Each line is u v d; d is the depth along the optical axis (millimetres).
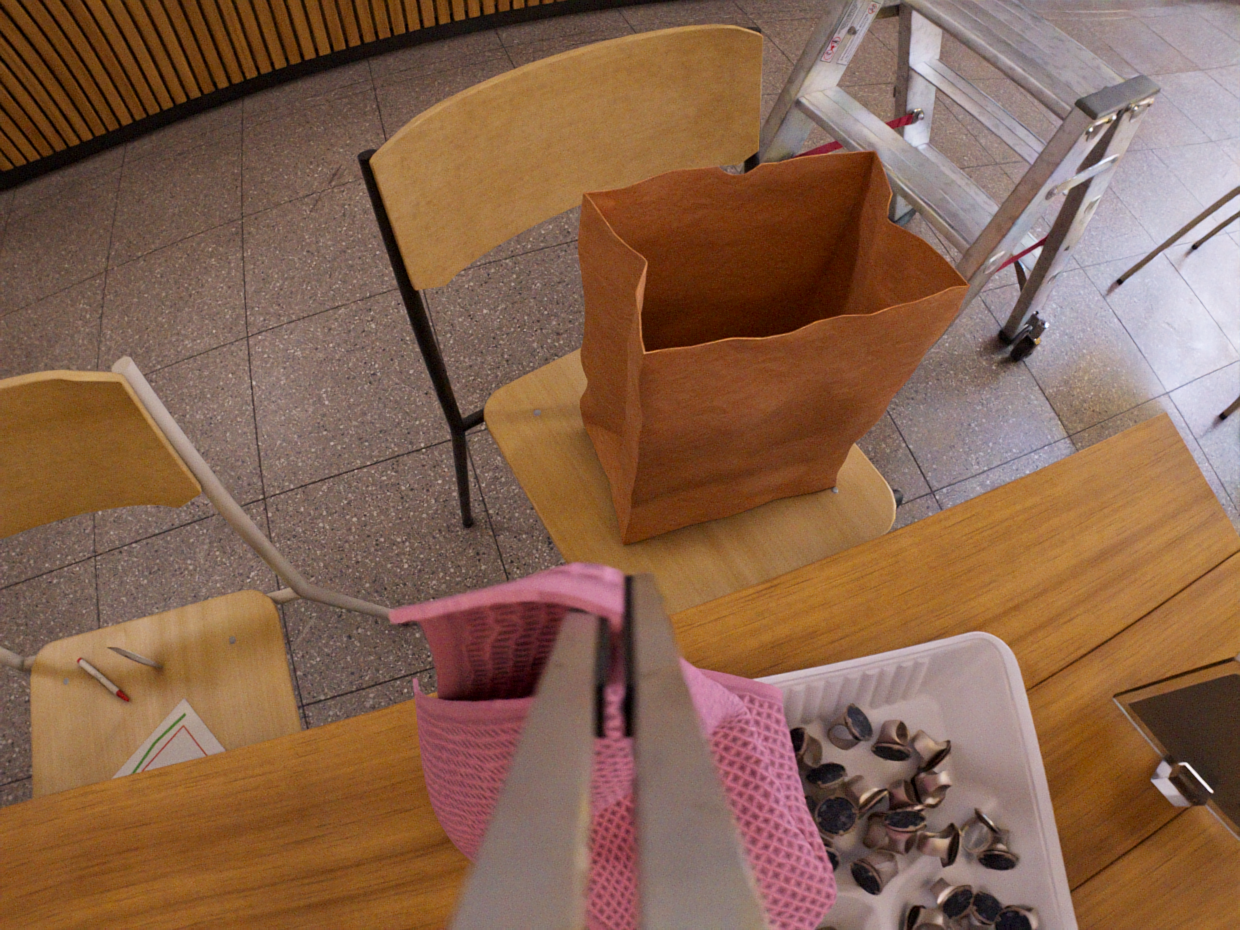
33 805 362
